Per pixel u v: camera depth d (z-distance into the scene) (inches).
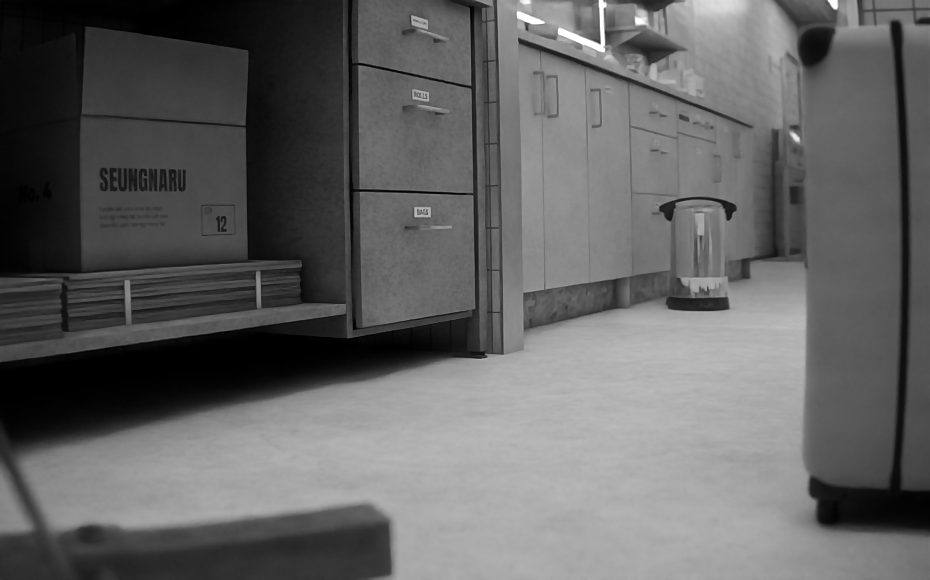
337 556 24.03
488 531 38.89
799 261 292.24
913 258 33.73
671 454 51.06
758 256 308.62
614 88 132.84
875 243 34.46
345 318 75.24
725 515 39.55
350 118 75.40
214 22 81.13
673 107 155.85
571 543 37.01
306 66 75.78
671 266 136.75
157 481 46.44
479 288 91.44
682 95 157.74
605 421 60.51
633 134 139.37
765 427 56.59
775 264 274.44
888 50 33.53
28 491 17.03
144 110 64.39
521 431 58.27
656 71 188.44
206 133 69.59
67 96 60.37
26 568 19.40
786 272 230.28
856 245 34.85
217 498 43.70
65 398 69.63
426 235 83.14
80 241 60.32
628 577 32.91
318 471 49.08
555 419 61.63
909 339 33.99
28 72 62.97
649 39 198.25
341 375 81.57
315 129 75.64
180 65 66.72
